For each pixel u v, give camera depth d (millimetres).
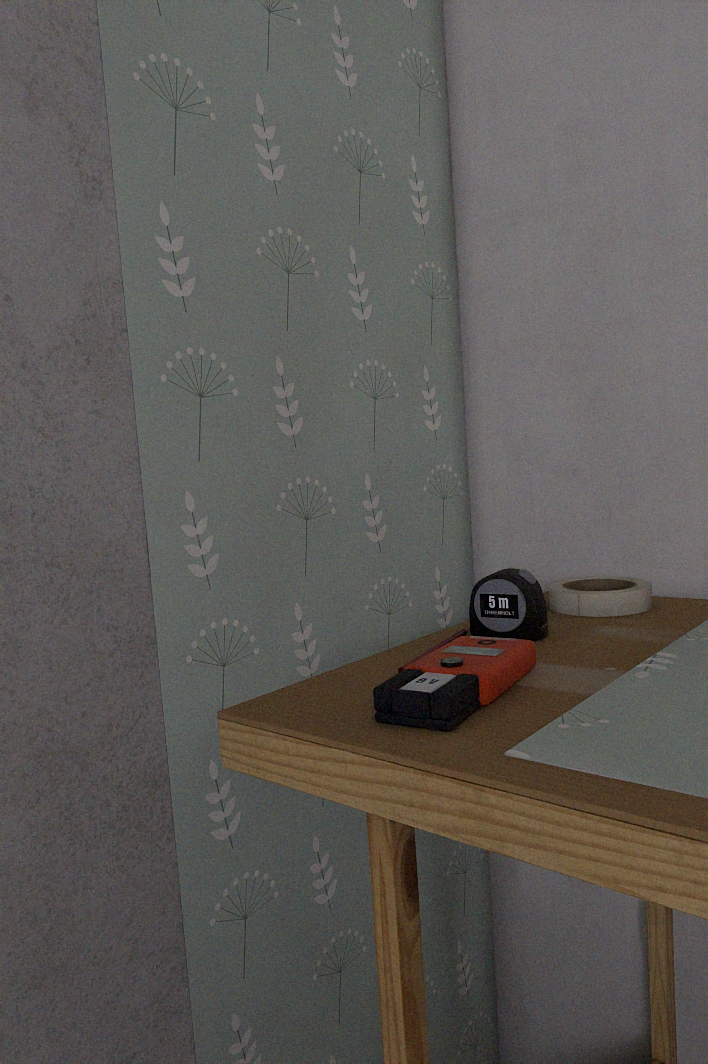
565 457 1026
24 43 632
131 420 710
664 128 901
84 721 679
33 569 643
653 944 952
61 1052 667
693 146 883
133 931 718
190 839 764
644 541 972
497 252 1055
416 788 496
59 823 663
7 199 624
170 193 738
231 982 805
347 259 924
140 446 717
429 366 1048
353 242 931
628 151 930
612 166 944
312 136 878
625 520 984
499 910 1179
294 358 861
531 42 991
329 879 913
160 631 735
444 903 1089
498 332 1068
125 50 700
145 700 725
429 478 1051
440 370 1067
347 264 924
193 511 762
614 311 963
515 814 450
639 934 1037
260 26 819
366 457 954
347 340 925
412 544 1025
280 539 849
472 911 1143
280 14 839
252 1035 827
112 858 701
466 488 1118
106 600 694
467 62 1051
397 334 996
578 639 768
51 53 649
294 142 857
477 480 1117
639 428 959
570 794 432
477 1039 1157
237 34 796
